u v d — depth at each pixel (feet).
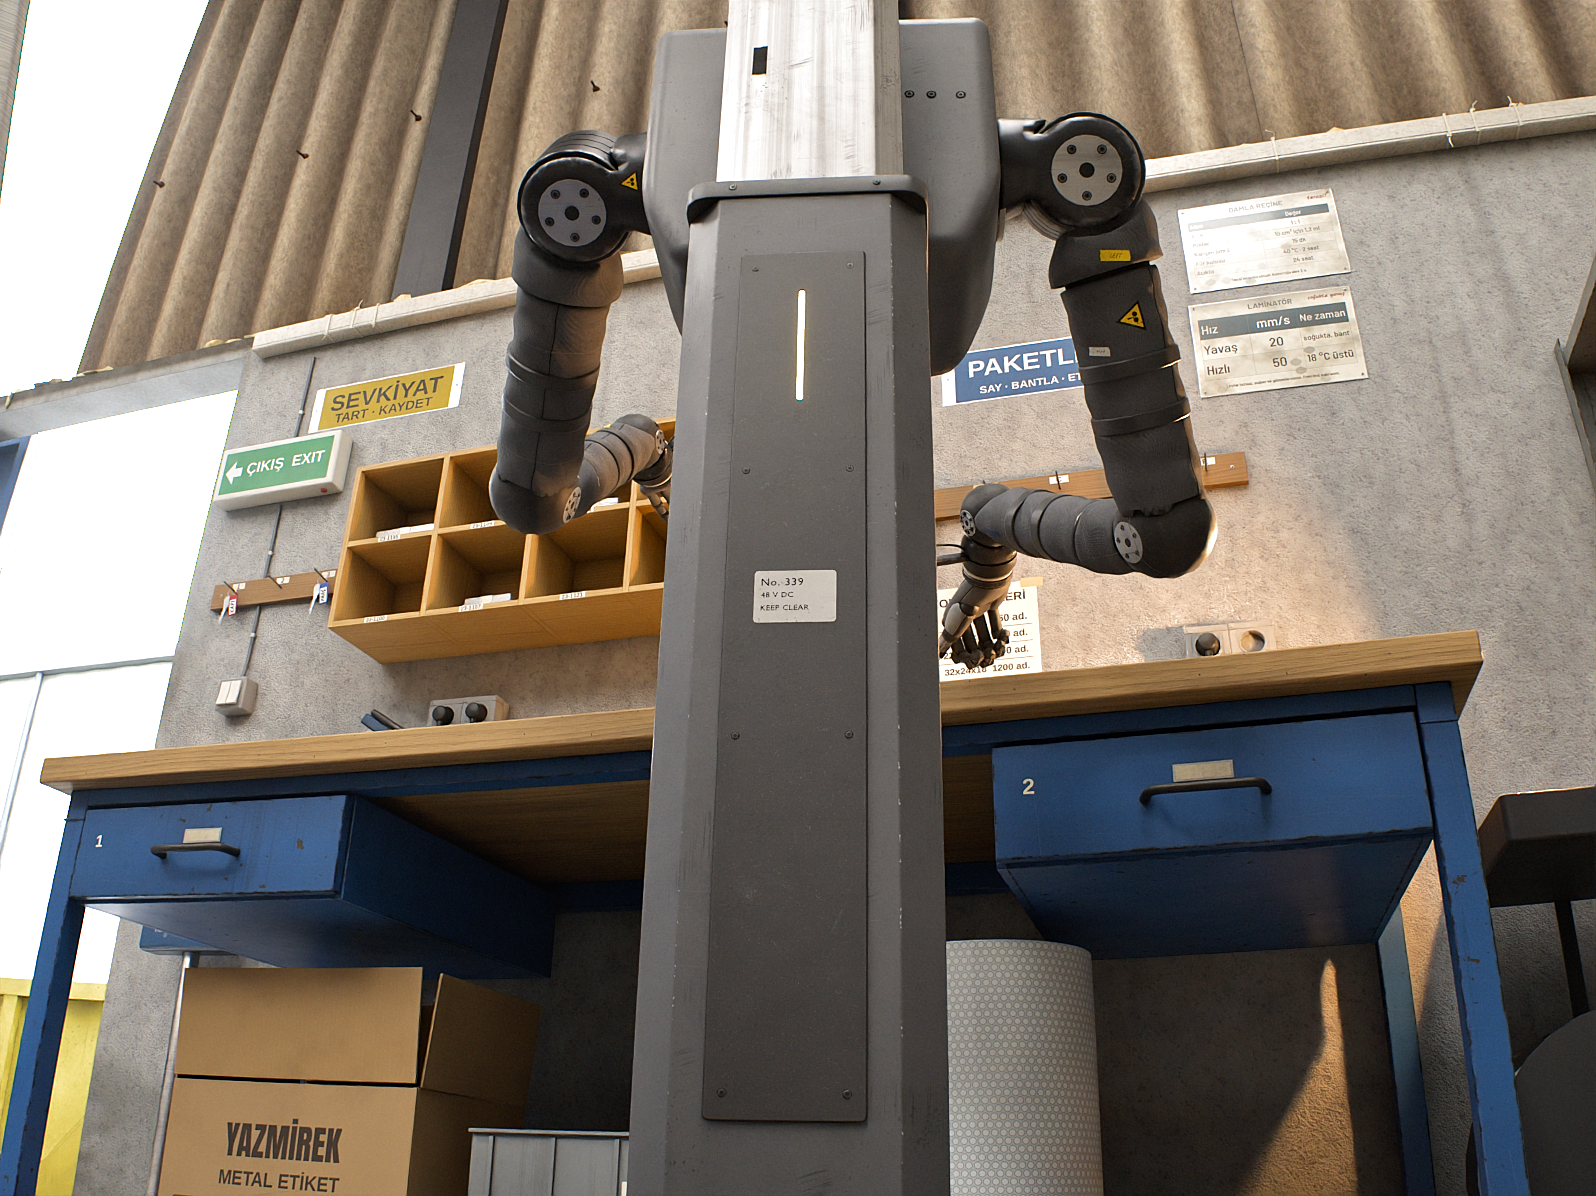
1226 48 9.368
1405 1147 5.697
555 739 5.309
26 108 13.915
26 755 52.178
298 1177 5.427
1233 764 4.616
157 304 11.683
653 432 5.480
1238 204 8.422
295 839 5.609
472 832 6.538
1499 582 6.925
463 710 8.274
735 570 2.494
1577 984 5.797
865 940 2.180
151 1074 8.012
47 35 14.391
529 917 7.046
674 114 3.564
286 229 11.293
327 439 9.649
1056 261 3.829
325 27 12.746
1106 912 5.416
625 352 9.370
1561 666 6.643
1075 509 4.379
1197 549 3.941
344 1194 5.339
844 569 2.478
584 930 7.605
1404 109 8.702
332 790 5.677
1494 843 5.257
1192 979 6.549
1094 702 4.762
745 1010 2.145
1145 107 9.344
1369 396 7.603
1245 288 8.150
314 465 9.576
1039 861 4.737
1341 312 7.878
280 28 13.006
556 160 3.773
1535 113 7.938
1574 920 6.119
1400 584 7.085
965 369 8.483
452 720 8.266
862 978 2.154
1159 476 3.884
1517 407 7.304
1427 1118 5.723
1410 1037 5.890
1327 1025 6.268
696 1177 2.043
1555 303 7.500
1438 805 4.362
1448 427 7.379
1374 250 8.002
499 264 10.311
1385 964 6.058
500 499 4.487
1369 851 4.525
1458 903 4.212
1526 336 7.468
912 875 2.249
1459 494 7.196
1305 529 7.378
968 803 5.916
